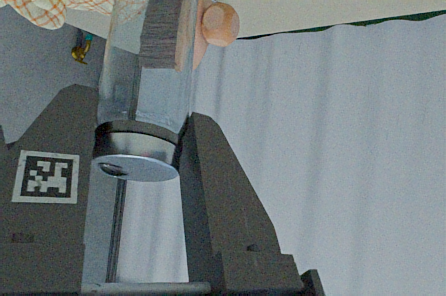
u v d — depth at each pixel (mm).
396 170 512
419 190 488
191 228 144
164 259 810
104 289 103
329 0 490
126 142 134
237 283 113
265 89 662
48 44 1620
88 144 127
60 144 121
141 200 886
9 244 89
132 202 901
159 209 828
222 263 115
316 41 614
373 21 712
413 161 500
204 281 125
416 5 470
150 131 137
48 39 1618
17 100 1529
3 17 1459
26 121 1566
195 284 118
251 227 139
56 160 116
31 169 110
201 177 143
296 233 606
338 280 548
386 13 506
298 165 614
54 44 1643
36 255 90
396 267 502
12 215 100
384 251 509
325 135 570
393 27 524
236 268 116
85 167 120
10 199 102
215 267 119
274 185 632
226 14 433
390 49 524
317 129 591
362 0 477
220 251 117
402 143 513
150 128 138
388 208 511
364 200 532
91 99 141
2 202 100
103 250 1959
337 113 563
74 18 721
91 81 1817
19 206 102
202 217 136
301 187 608
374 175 522
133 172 153
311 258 570
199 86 775
